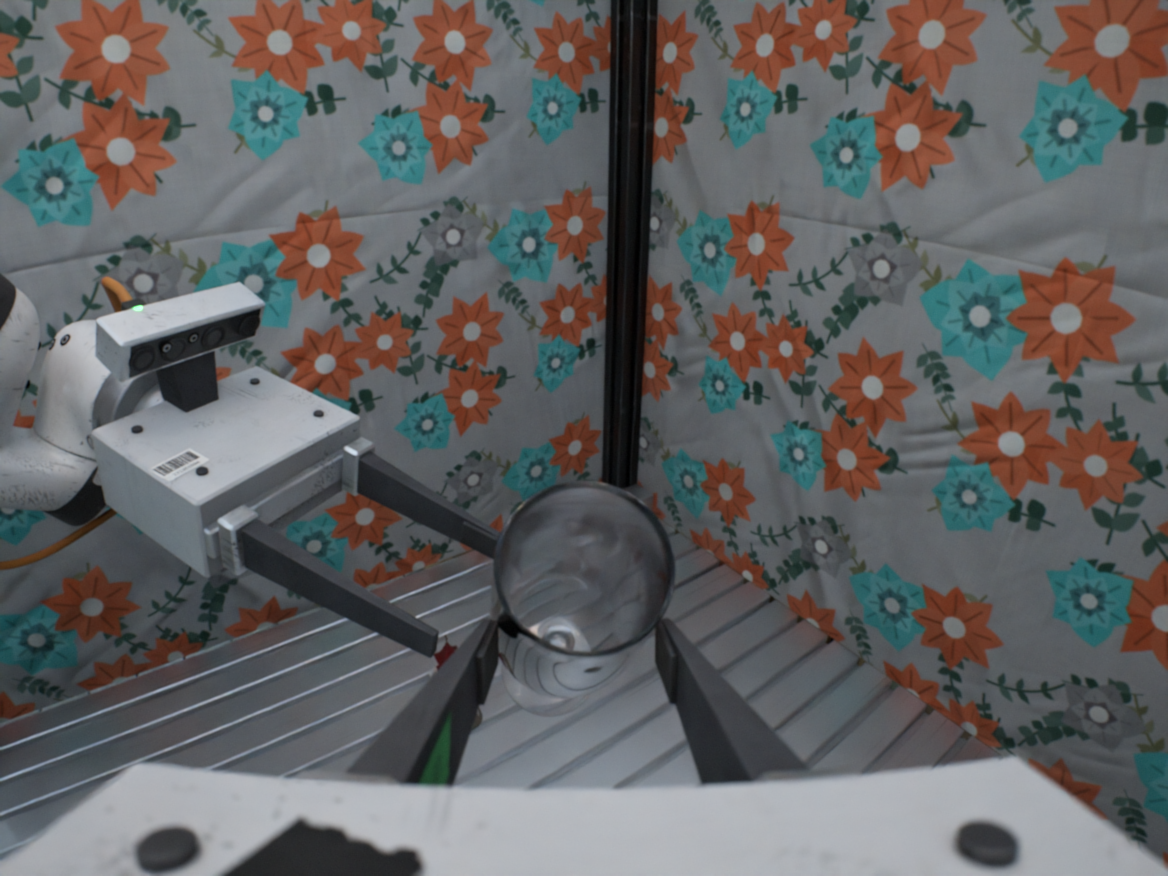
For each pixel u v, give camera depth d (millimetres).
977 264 450
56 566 531
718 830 58
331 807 61
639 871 52
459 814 61
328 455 339
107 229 460
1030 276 418
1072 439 422
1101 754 445
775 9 521
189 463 280
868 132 491
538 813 62
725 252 667
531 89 632
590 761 551
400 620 257
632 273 766
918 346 513
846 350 576
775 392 665
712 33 588
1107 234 363
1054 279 404
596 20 639
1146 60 307
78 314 470
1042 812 55
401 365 676
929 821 56
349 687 624
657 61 661
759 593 759
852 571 639
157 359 284
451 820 60
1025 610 485
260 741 557
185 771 66
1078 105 351
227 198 508
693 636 694
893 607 605
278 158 520
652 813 62
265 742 557
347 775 83
